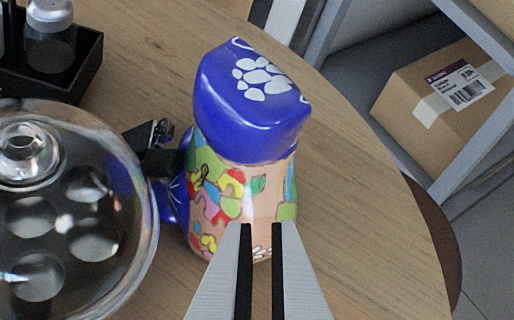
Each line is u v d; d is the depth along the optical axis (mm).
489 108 1266
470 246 1877
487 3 1019
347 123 545
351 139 535
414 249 482
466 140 1189
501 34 1018
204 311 90
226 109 343
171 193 414
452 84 1282
